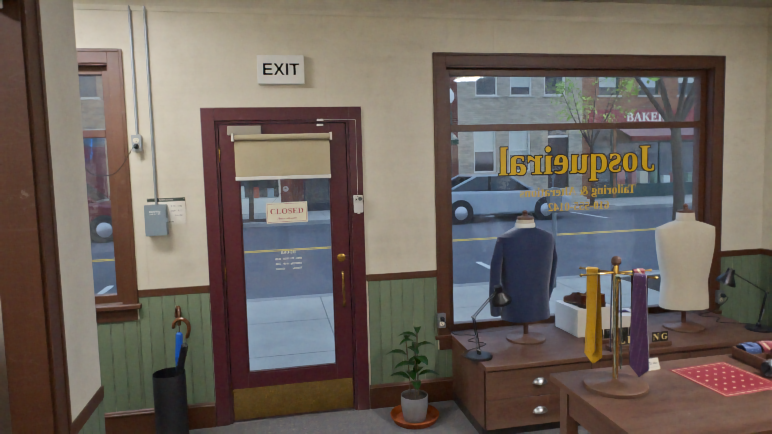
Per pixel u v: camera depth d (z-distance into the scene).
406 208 3.994
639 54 4.258
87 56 3.498
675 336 3.940
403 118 3.938
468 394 3.796
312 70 3.789
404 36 3.894
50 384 1.615
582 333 3.973
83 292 1.923
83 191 1.968
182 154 3.667
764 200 4.565
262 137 3.710
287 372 3.931
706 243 3.983
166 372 3.651
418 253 4.037
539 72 4.186
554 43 4.116
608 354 3.621
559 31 4.116
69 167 1.843
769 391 2.181
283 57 3.701
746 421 1.943
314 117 3.800
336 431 3.722
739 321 4.628
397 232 3.994
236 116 3.700
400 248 4.008
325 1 3.711
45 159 1.619
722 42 4.391
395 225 3.987
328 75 3.812
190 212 3.705
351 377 4.025
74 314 1.829
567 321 4.088
